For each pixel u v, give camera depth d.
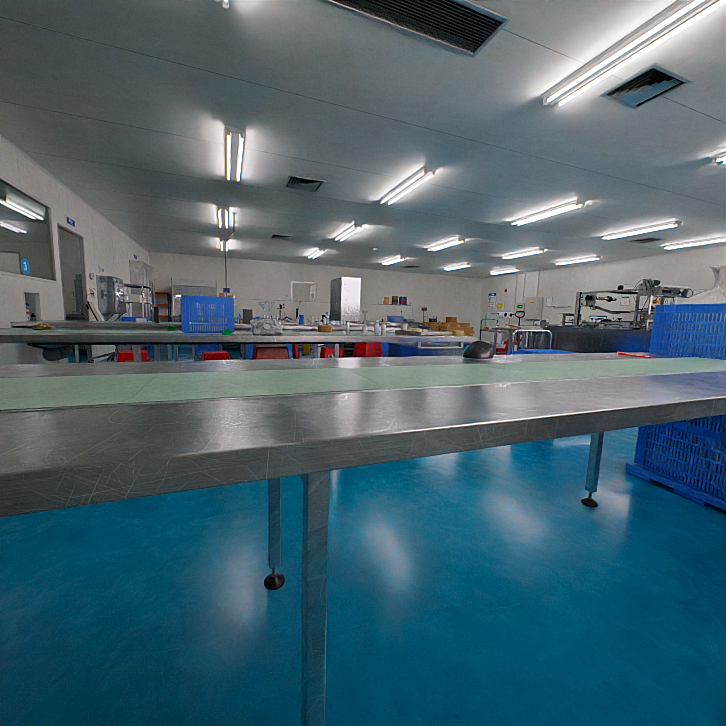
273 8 2.020
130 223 7.122
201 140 3.597
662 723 0.795
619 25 2.071
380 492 1.807
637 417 0.673
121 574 1.199
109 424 0.475
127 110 3.093
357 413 0.562
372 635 0.995
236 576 1.204
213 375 0.854
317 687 0.616
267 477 0.419
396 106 2.926
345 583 1.186
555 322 11.608
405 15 2.111
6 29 2.226
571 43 2.214
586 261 10.088
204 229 7.464
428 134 3.358
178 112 3.102
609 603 1.132
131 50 2.377
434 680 0.876
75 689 0.833
